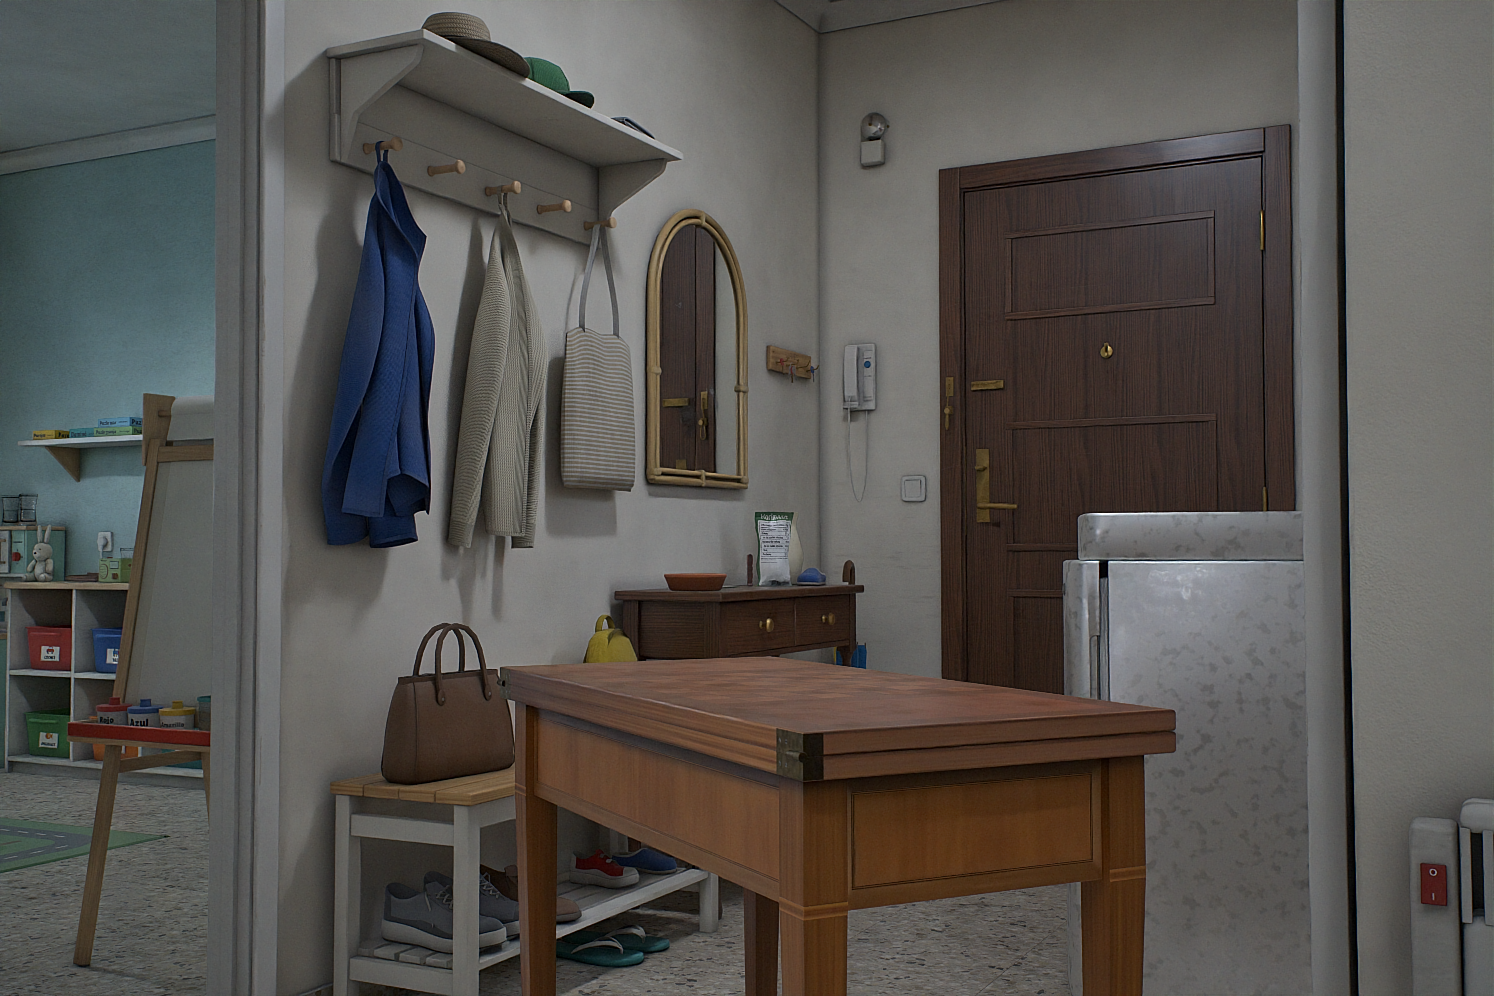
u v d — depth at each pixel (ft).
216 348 9.131
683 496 13.561
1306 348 4.967
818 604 13.741
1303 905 8.981
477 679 9.804
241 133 9.044
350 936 9.348
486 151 10.965
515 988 10.140
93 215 21.646
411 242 9.911
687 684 5.367
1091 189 14.978
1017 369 15.274
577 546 12.016
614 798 5.298
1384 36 4.613
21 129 21.032
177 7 16.325
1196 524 9.276
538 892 6.067
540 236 11.633
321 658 9.433
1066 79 15.116
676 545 13.433
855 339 16.097
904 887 4.187
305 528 9.327
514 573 11.256
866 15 16.109
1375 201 4.610
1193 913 9.170
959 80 15.639
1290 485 13.978
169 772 18.883
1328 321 4.938
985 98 15.503
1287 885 9.011
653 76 13.214
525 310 10.765
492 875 10.461
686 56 13.751
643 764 5.071
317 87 9.495
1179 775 9.218
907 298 15.835
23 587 20.173
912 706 4.592
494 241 10.745
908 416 15.792
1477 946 4.208
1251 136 14.232
